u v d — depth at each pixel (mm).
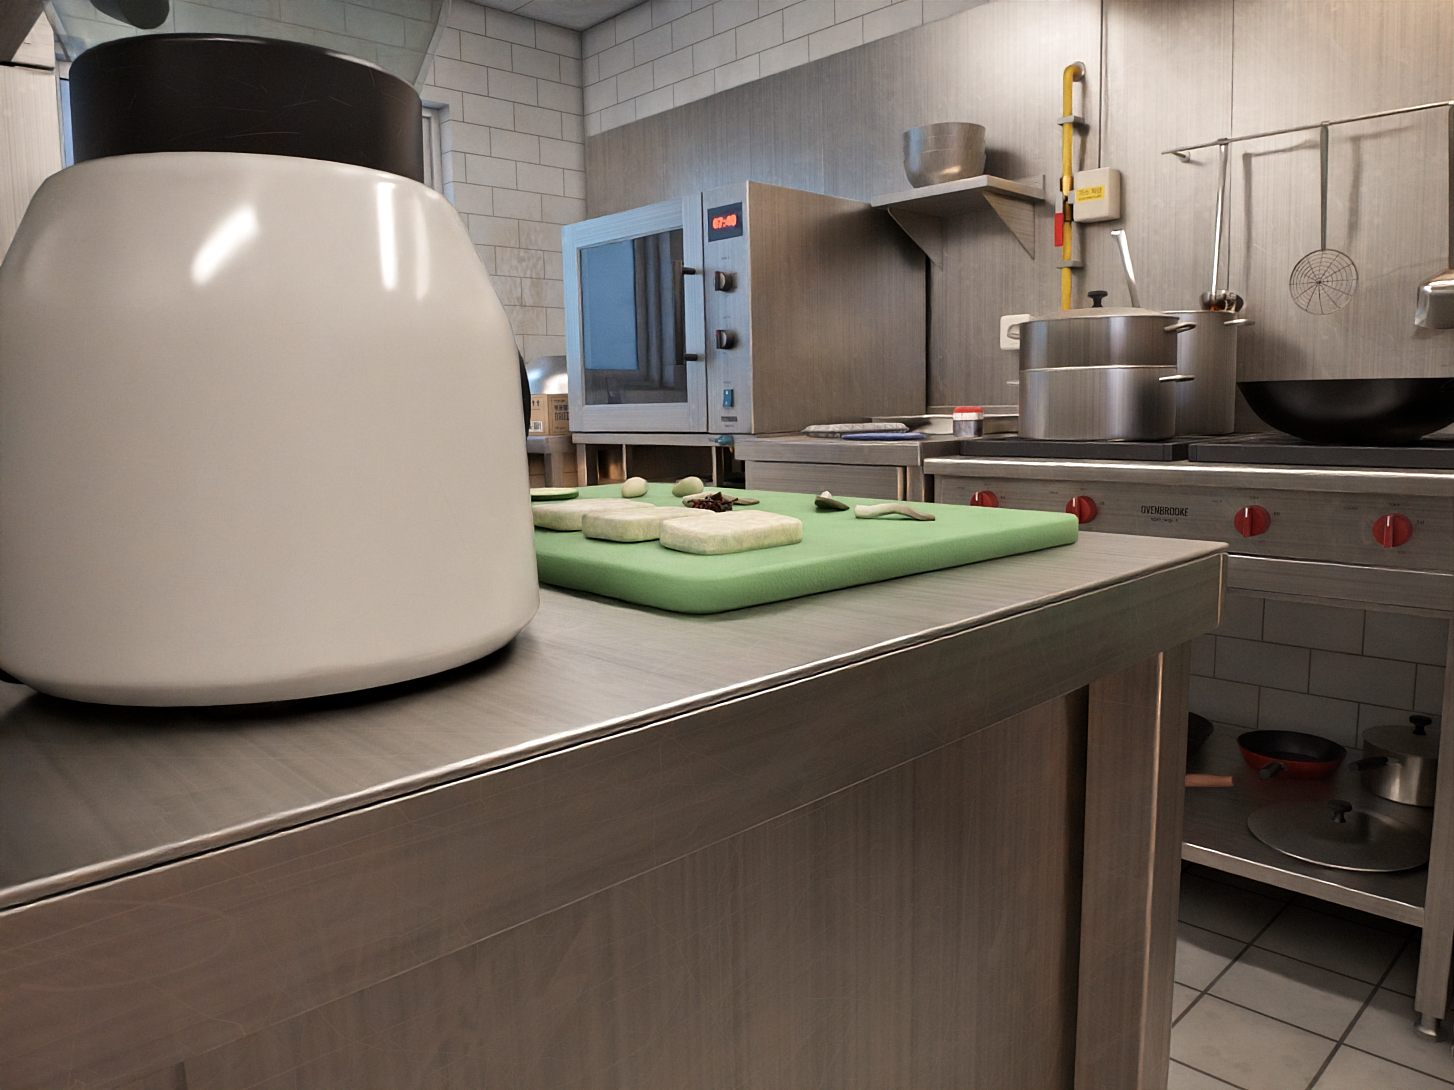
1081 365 1782
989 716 390
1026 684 407
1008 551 515
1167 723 528
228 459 255
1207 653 2310
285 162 271
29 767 234
